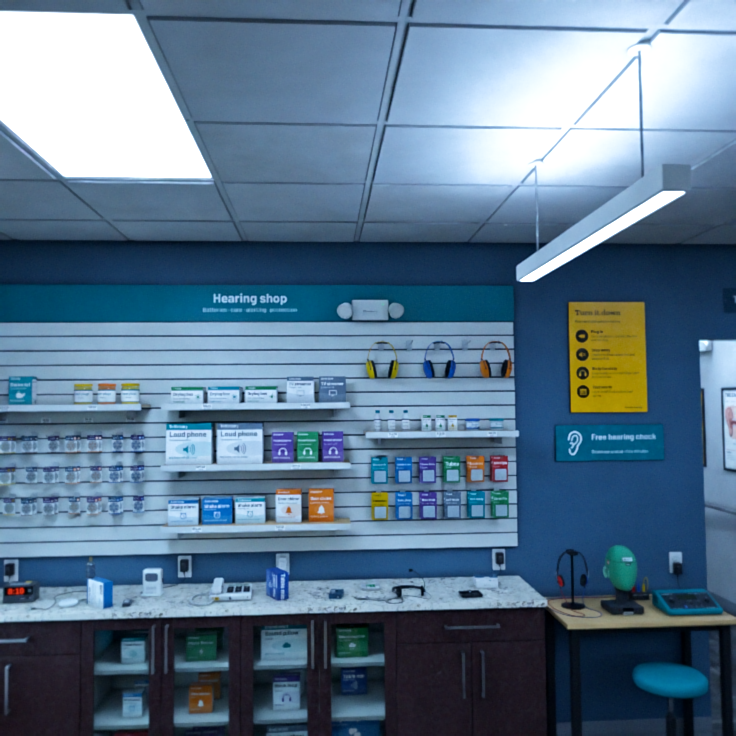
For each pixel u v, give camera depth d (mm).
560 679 3869
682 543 3951
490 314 3916
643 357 3977
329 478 3831
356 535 3825
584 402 3943
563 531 3911
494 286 3926
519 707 3366
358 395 3851
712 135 2380
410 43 1751
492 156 2562
